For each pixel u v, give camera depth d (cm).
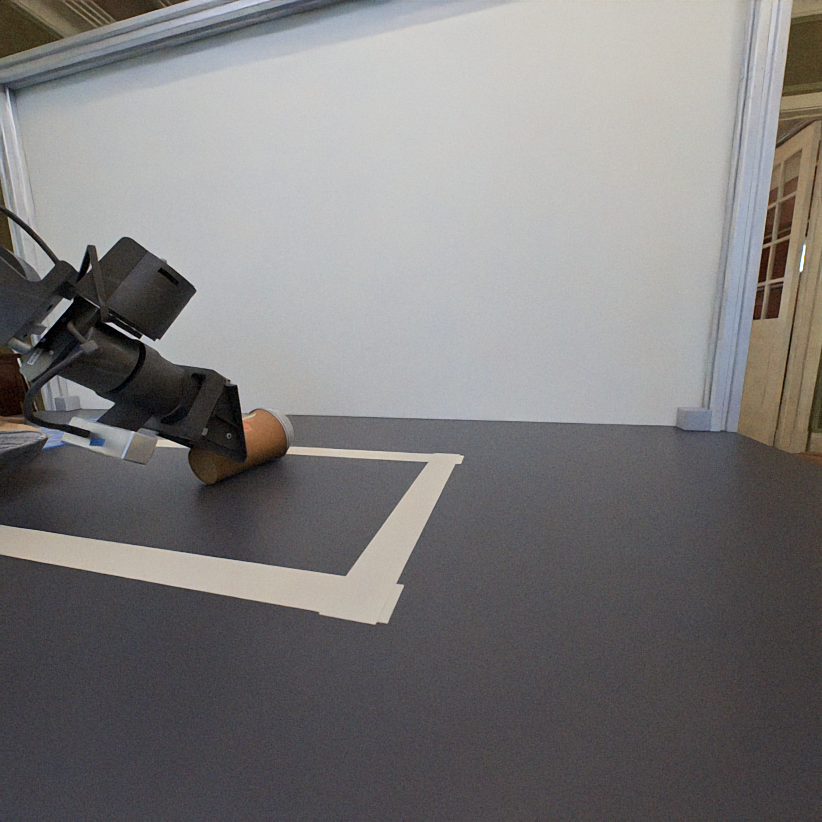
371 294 79.6
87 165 90.7
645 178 64.3
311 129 76.4
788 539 30.3
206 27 76.2
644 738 15.5
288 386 88.3
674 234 64.8
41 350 30.2
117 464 53.9
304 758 15.0
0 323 26.8
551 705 17.0
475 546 30.5
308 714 16.8
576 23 62.7
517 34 65.0
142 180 87.8
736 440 59.4
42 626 22.5
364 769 14.6
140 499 41.3
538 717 16.5
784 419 287.9
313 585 25.9
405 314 78.6
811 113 250.6
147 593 25.4
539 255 70.5
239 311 87.9
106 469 51.8
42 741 15.8
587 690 17.7
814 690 17.3
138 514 37.5
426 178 72.8
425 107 70.6
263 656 20.1
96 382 31.9
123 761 15.0
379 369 82.2
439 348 78.2
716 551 28.9
